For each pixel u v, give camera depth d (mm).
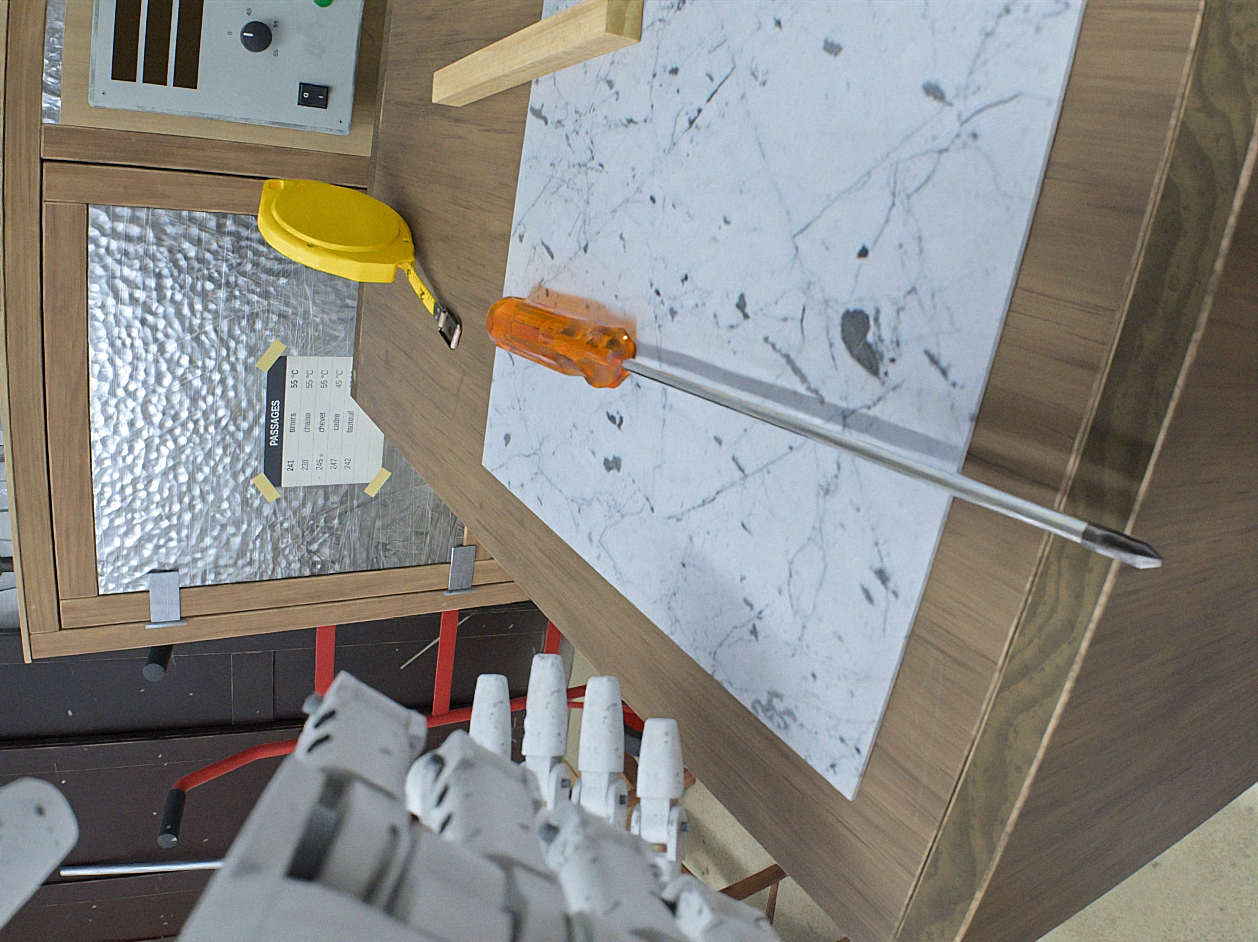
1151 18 186
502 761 131
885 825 265
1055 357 213
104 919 2178
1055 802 239
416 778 140
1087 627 208
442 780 122
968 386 232
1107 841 285
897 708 260
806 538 287
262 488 1193
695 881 128
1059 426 213
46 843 88
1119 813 280
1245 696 318
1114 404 201
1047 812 239
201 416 1115
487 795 112
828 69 269
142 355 1048
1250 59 168
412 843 82
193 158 994
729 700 328
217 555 1193
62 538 1065
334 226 557
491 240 490
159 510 1127
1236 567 253
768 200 295
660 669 366
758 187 299
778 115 289
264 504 1204
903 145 246
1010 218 219
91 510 1074
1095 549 190
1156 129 188
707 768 341
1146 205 191
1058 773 231
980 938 251
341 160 1088
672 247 342
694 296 332
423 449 594
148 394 1068
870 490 263
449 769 123
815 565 284
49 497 1053
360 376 715
